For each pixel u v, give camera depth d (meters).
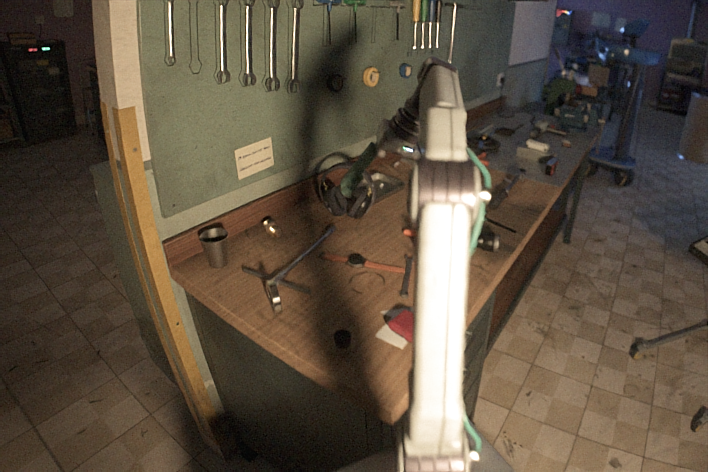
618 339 2.126
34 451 1.061
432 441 0.378
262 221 1.197
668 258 2.969
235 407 1.089
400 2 1.546
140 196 0.839
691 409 1.676
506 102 3.109
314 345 0.793
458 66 2.189
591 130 2.655
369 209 1.276
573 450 1.478
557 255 2.875
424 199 0.363
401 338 0.849
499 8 2.499
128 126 0.779
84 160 3.171
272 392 0.915
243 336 0.883
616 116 7.359
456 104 0.454
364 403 0.704
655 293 2.546
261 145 1.142
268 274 0.976
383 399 0.698
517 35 2.975
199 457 1.185
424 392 0.359
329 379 0.728
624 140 4.076
